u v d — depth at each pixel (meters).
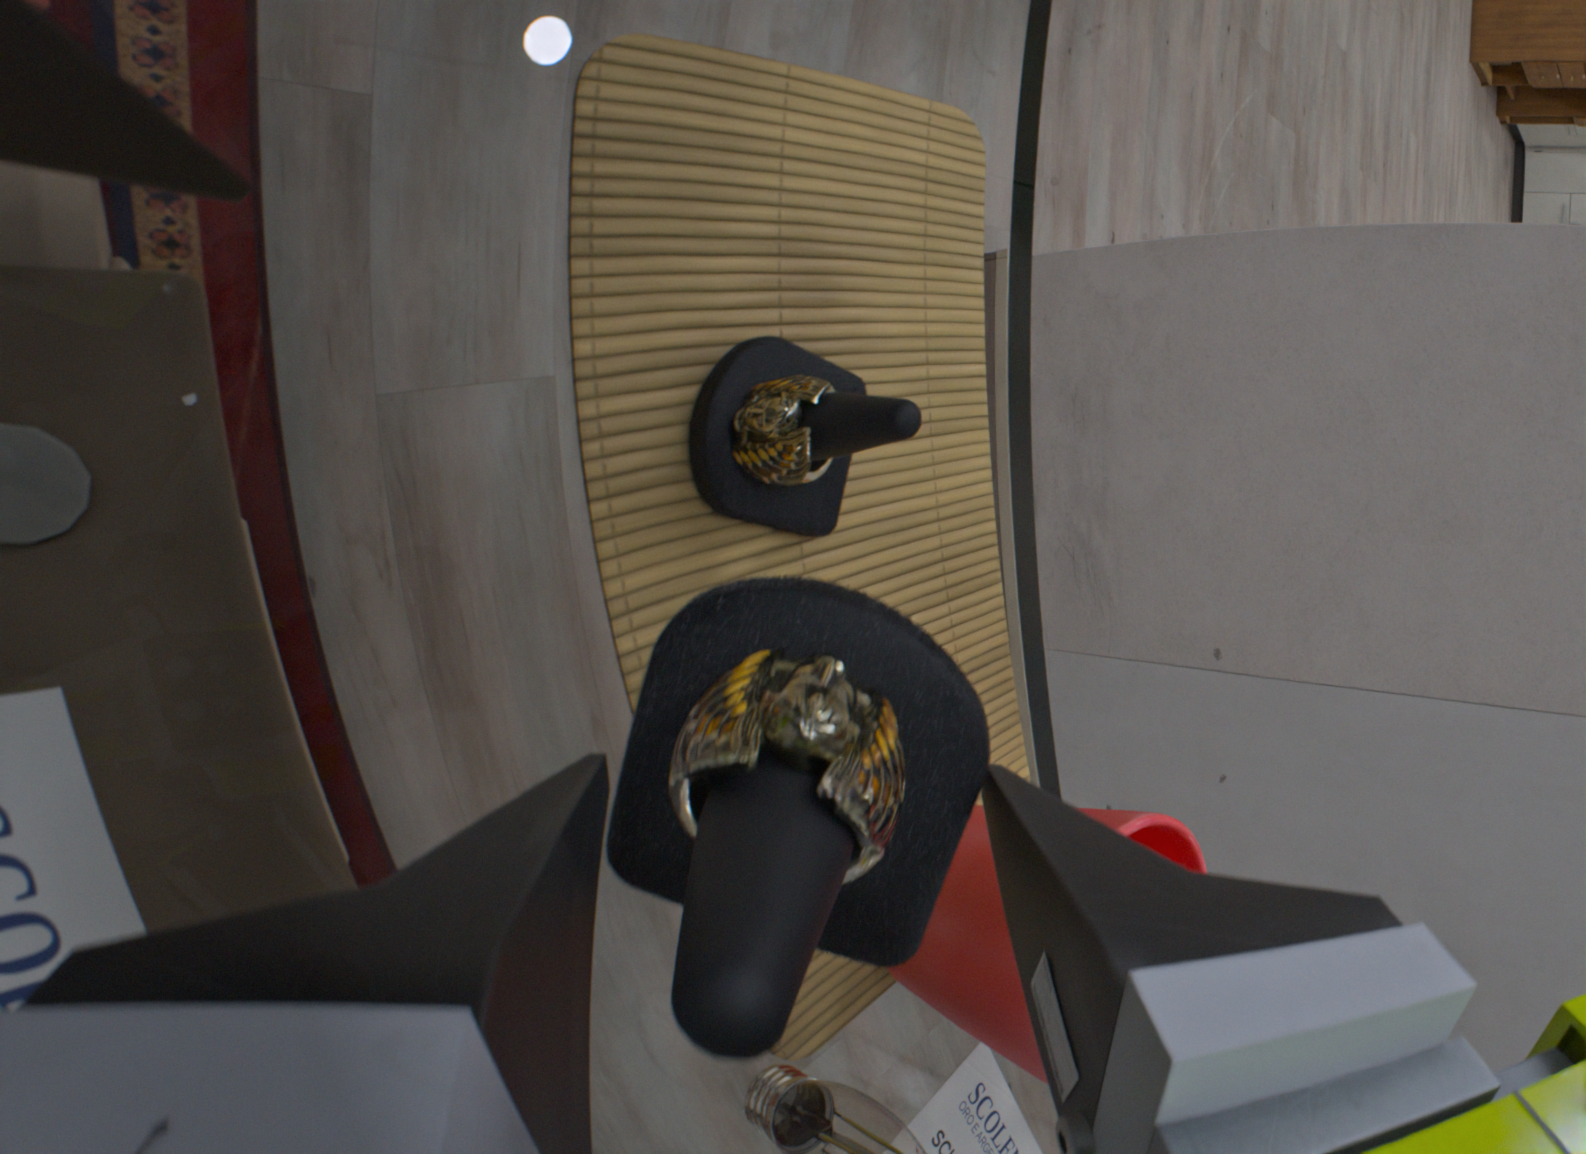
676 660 0.083
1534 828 1.112
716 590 0.085
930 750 0.106
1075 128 1.225
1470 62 3.830
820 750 0.073
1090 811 0.267
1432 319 0.950
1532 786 1.095
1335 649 1.104
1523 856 1.128
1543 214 5.456
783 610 0.090
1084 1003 0.080
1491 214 4.865
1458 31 3.537
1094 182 1.316
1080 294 1.042
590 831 0.069
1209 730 1.190
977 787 0.112
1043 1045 0.093
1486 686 1.069
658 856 0.085
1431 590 1.049
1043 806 0.106
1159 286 1.013
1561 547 0.995
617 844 0.081
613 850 0.081
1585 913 1.132
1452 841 1.147
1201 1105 0.070
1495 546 1.014
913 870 0.108
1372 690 1.111
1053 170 1.202
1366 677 1.106
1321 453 1.031
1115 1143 0.075
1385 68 2.656
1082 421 1.097
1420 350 0.964
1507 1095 0.095
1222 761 1.201
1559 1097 0.091
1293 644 1.117
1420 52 3.016
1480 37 3.767
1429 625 1.064
